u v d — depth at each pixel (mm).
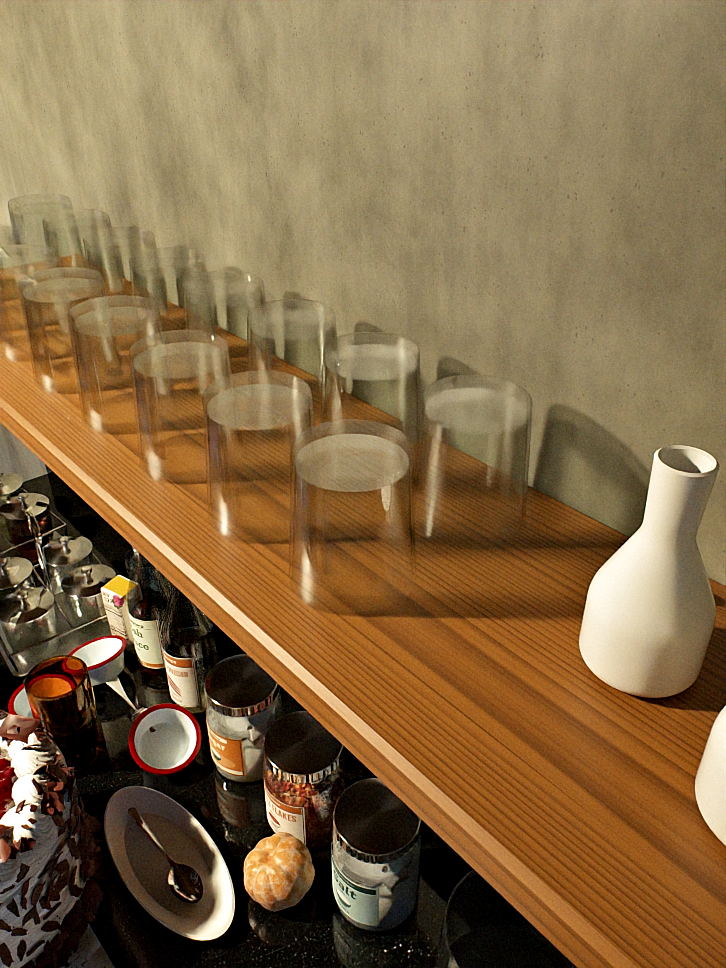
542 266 509
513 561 505
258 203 716
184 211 817
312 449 623
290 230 694
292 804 808
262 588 481
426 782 368
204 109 728
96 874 807
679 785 366
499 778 368
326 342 712
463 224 546
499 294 544
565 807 356
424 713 400
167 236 862
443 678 421
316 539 523
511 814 353
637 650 389
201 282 841
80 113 913
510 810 354
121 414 670
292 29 605
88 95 884
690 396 463
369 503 560
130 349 786
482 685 417
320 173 639
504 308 545
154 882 804
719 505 474
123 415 669
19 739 762
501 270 535
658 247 446
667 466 359
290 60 619
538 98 470
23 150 1074
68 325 838
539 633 450
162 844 839
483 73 493
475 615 462
